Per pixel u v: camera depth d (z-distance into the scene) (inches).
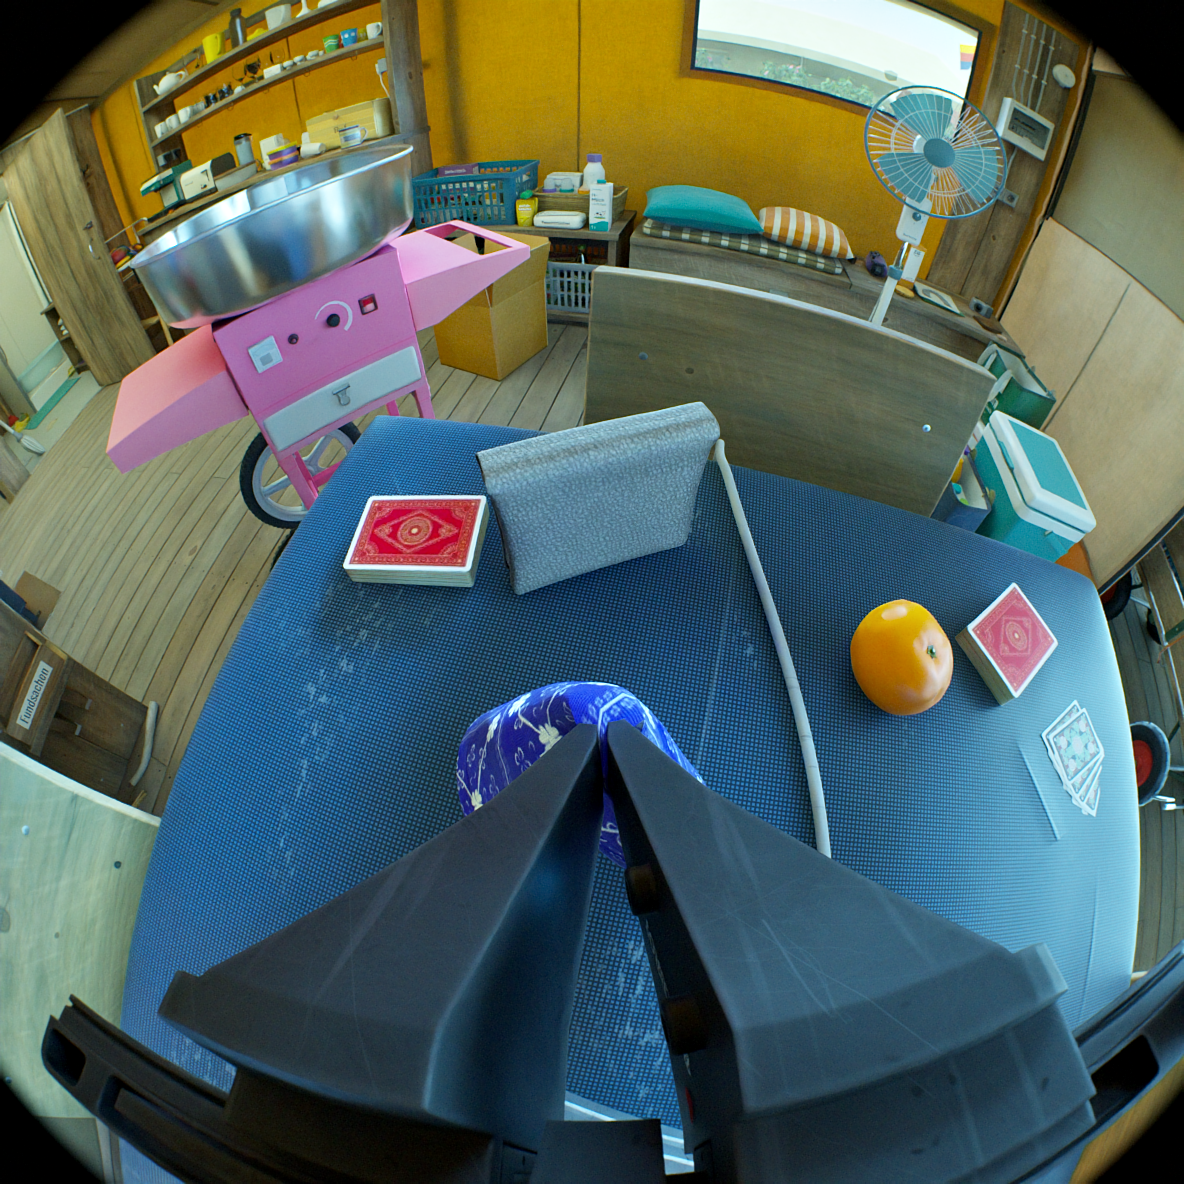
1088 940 6.93
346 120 45.18
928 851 8.99
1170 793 33.75
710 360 15.64
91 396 78.45
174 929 7.27
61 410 78.23
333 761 9.96
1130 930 6.58
